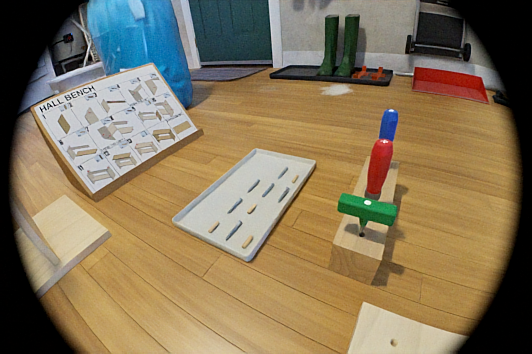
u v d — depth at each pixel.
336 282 0.348
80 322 0.311
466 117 0.818
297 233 0.435
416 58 1.333
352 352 0.248
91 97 0.612
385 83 1.192
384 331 0.262
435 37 1.190
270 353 0.275
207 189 0.543
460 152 0.615
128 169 0.649
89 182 0.569
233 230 0.442
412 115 0.855
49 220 0.495
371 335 0.261
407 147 0.659
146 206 0.540
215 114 1.035
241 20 1.789
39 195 0.624
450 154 0.610
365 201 0.298
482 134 0.697
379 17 1.315
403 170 0.568
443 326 0.269
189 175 0.635
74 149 0.557
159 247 0.434
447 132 0.722
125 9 0.768
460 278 0.321
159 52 0.906
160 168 0.681
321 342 0.280
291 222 0.459
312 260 0.385
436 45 1.212
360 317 0.281
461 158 0.590
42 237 0.402
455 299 0.296
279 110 1.004
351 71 1.425
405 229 0.417
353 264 0.329
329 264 0.359
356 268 0.331
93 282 0.374
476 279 0.313
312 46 1.640
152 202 0.550
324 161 0.634
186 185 0.597
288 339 0.287
